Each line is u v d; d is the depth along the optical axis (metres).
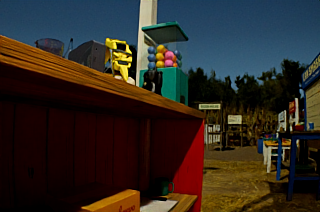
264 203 2.092
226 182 3.202
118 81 0.449
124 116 1.206
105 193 0.652
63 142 0.776
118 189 0.710
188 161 1.252
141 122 1.340
